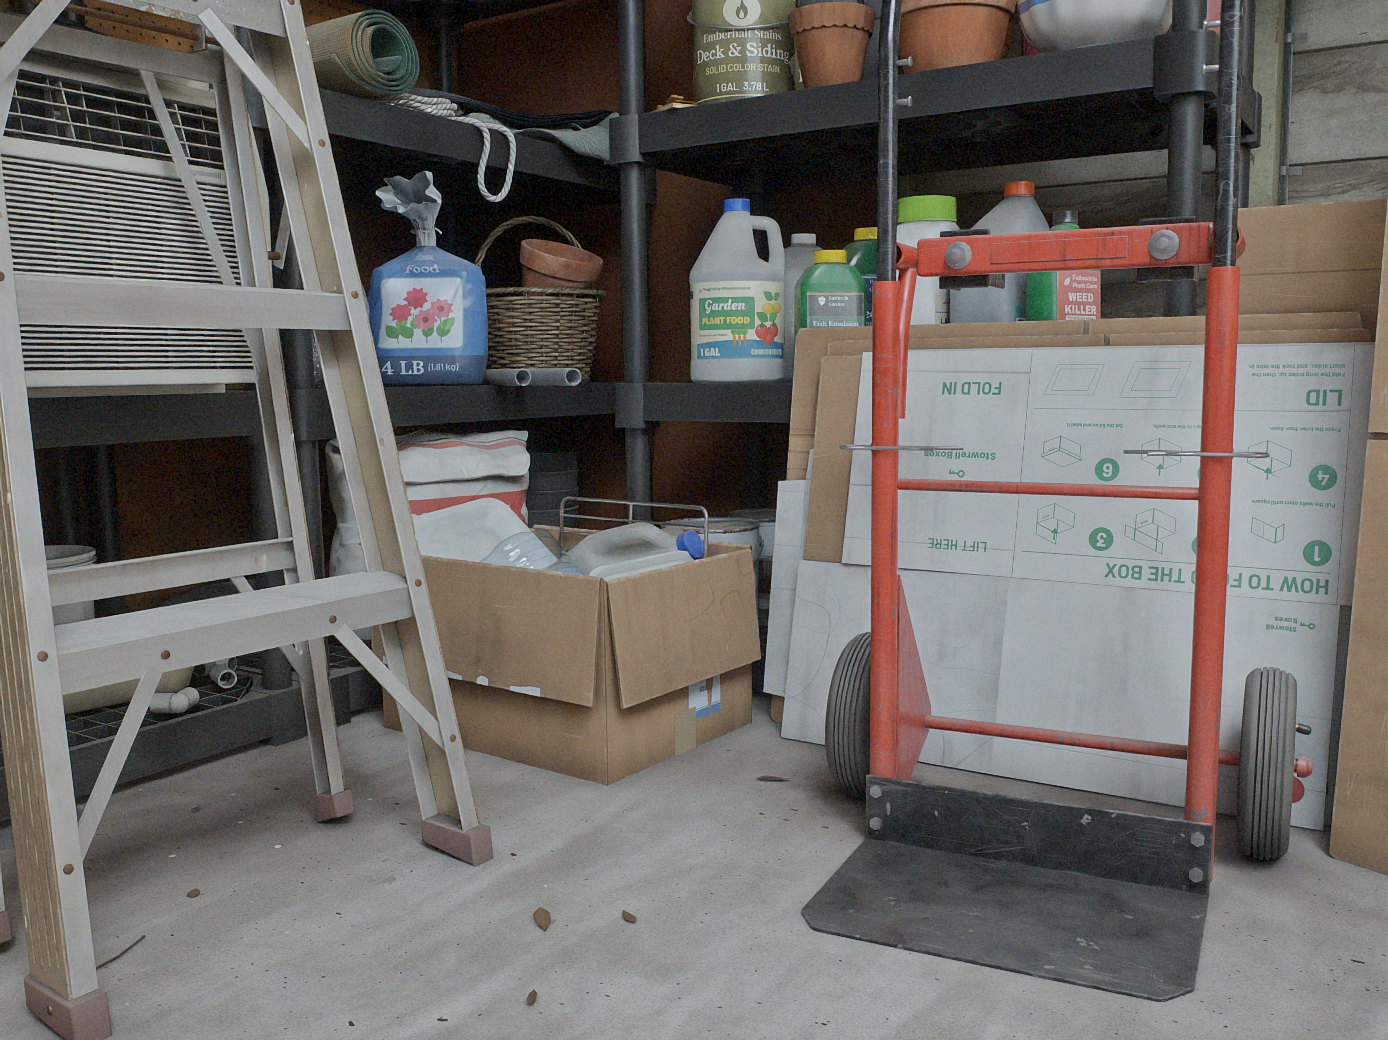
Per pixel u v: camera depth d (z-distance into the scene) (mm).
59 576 1139
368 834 1353
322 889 1208
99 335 1221
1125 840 1189
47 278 1011
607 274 2572
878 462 1265
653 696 1532
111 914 1153
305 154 1263
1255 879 1203
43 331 1228
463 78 2729
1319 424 1370
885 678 1292
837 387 1703
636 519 1990
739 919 1133
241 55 1179
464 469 1967
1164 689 1425
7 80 1112
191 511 2221
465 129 1928
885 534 1272
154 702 1568
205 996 999
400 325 1944
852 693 1368
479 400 1994
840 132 1944
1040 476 1532
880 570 1278
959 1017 955
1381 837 1210
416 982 1020
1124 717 1445
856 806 1424
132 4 1196
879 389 1255
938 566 1590
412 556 1258
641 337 1955
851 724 1360
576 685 1492
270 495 1663
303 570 1342
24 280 973
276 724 1676
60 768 942
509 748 1606
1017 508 1543
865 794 1411
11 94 1115
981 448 1578
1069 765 1473
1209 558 1129
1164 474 1453
